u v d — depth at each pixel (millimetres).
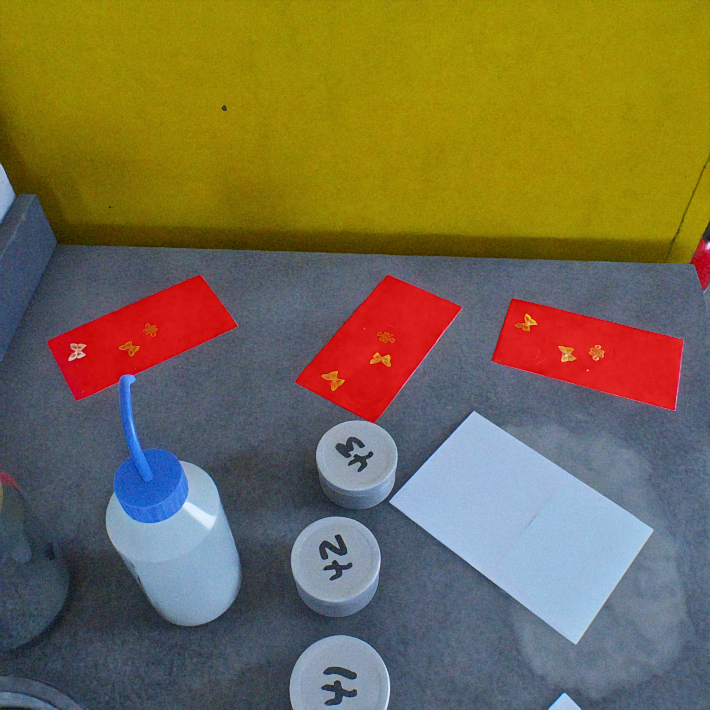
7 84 723
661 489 615
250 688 523
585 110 701
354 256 802
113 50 687
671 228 805
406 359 707
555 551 579
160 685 525
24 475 637
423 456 640
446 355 711
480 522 596
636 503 607
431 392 684
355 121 728
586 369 695
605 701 512
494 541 586
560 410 668
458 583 568
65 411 679
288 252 808
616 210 791
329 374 698
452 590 564
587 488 614
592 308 746
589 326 729
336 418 667
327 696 485
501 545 583
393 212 814
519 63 669
